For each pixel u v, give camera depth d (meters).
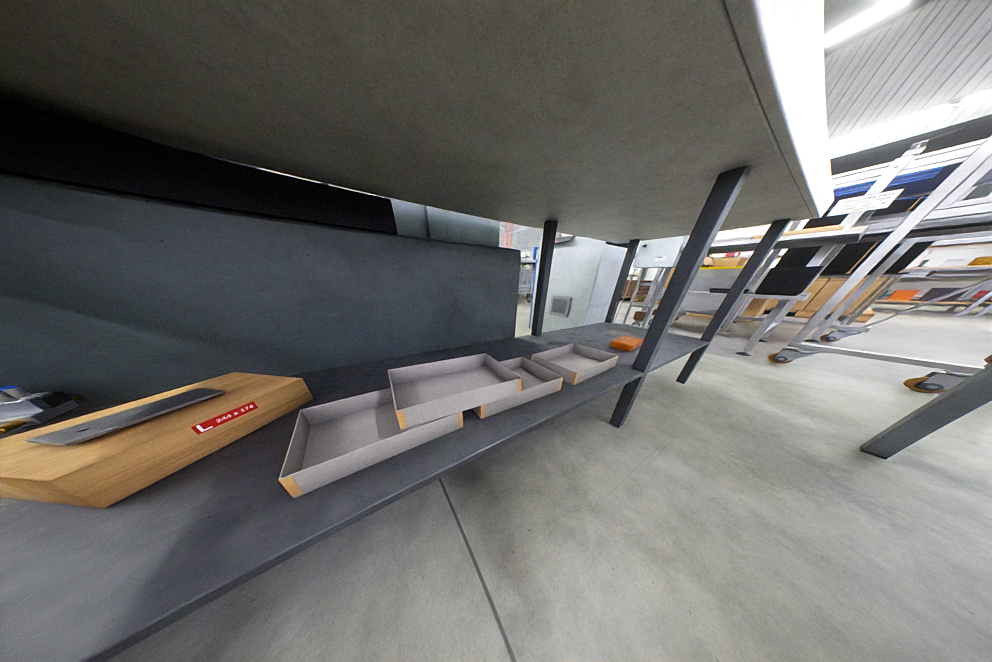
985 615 0.432
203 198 0.454
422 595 0.397
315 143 0.398
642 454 0.704
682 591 0.414
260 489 0.299
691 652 0.356
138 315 0.473
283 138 0.392
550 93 0.272
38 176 0.382
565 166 0.434
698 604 0.401
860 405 1.048
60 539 0.257
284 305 0.578
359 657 0.343
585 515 0.523
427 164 0.444
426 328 0.820
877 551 0.500
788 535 0.511
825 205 0.747
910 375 1.402
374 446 0.321
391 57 0.240
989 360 1.329
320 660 0.342
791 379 1.288
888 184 1.172
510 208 0.701
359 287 0.648
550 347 0.903
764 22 0.213
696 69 0.246
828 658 0.366
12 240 0.390
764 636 0.377
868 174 1.212
